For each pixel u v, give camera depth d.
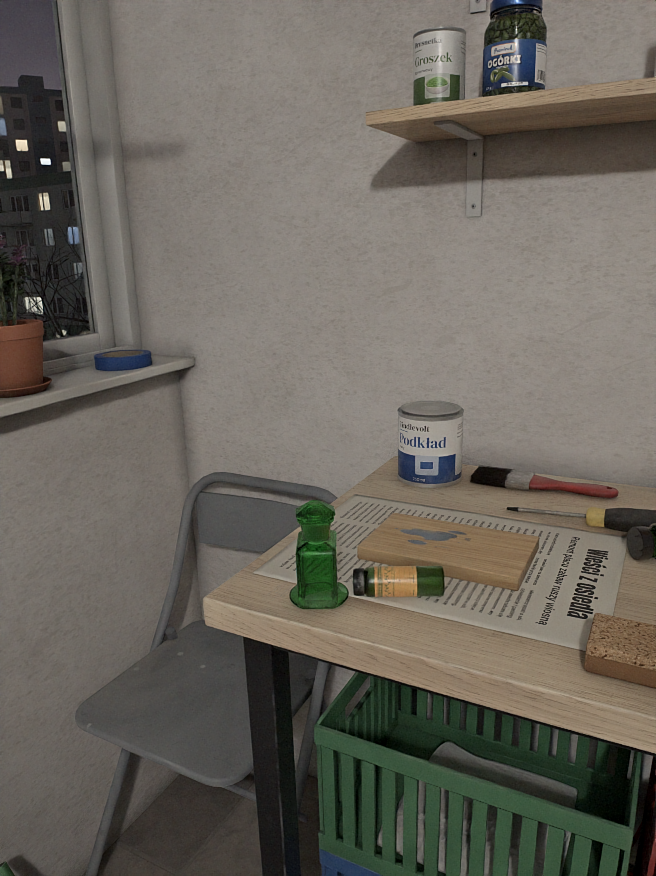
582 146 0.970
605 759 1.015
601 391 1.051
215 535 1.437
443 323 1.145
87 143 1.350
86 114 1.339
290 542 0.884
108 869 1.364
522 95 0.812
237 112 1.222
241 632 0.733
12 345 1.051
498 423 1.146
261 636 0.720
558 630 0.660
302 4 1.109
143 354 1.312
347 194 1.164
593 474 1.092
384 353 1.212
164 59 1.264
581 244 1.007
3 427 1.083
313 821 1.471
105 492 1.302
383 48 1.067
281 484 1.320
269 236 1.260
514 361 1.104
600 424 1.065
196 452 1.495
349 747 0.866
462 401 1.166
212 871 1.355
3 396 1.070
